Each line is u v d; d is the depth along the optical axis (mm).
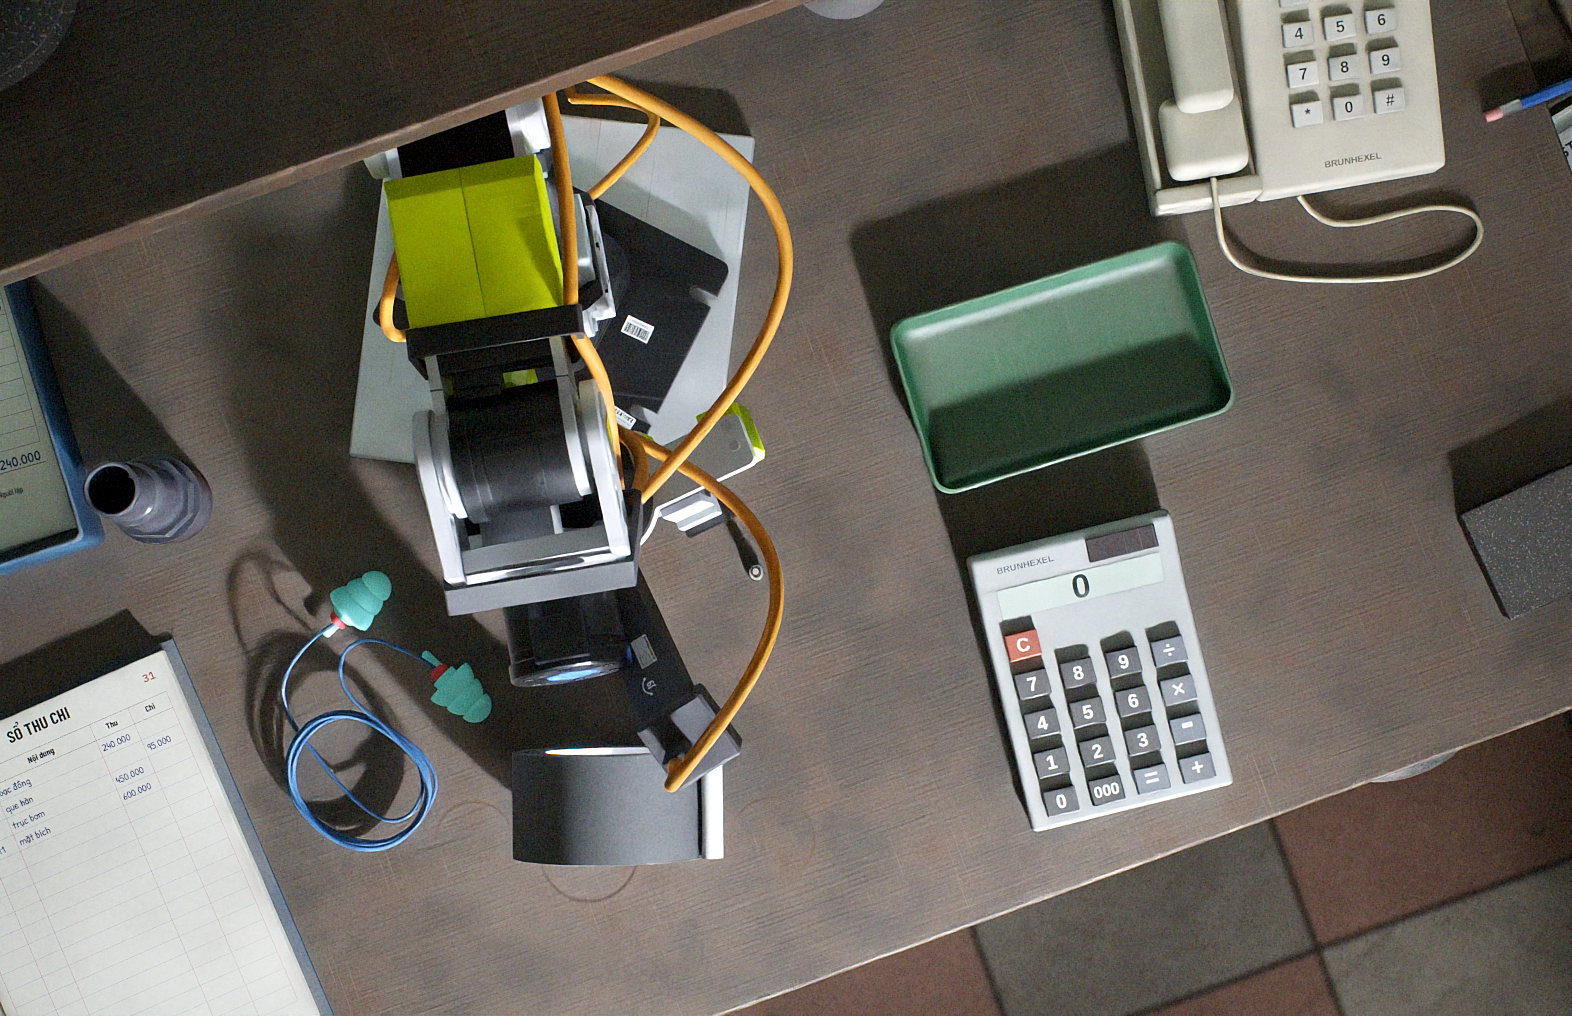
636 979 1330
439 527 945
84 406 1343
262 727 1335
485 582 966
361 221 1348
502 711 1336
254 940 1319
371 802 1334
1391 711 1339
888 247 1349
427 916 1331
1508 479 1345
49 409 1304
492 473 936
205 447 1342
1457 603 1341
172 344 1345
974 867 1334
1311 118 1319
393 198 942
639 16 829
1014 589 1317
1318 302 1349
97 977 1318
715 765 1026
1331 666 1340
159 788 1323
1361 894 2081
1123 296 1345
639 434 1056
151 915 1319
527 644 1006
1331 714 1338
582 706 1337
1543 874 2082
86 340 1344
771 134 1351
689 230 1338
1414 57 1319
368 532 1340
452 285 942
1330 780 1337
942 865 1334
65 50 827
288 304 1346
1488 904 2081
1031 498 1343
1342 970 2078
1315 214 1343
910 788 1335
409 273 942
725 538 1341
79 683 1334
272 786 1334
